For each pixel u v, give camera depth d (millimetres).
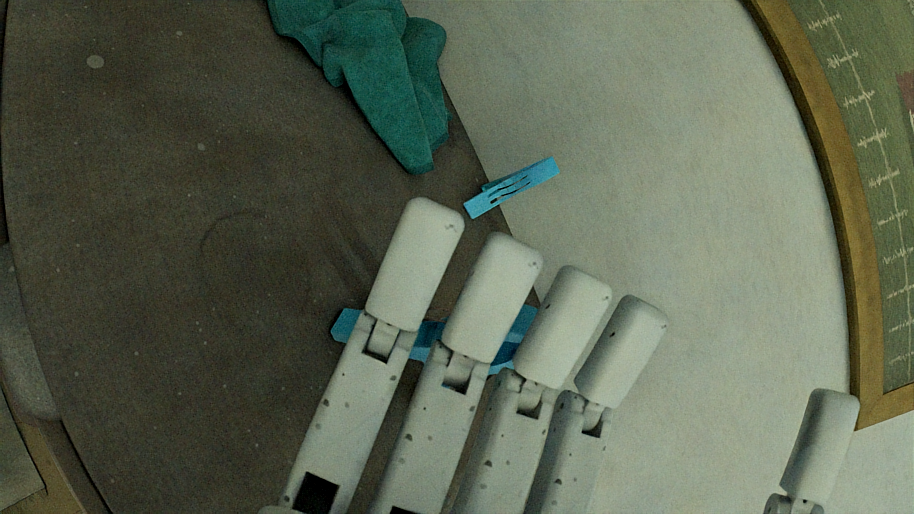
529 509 77
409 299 79
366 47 248
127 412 80
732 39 267
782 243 292
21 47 62
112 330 85
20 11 60
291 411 136
